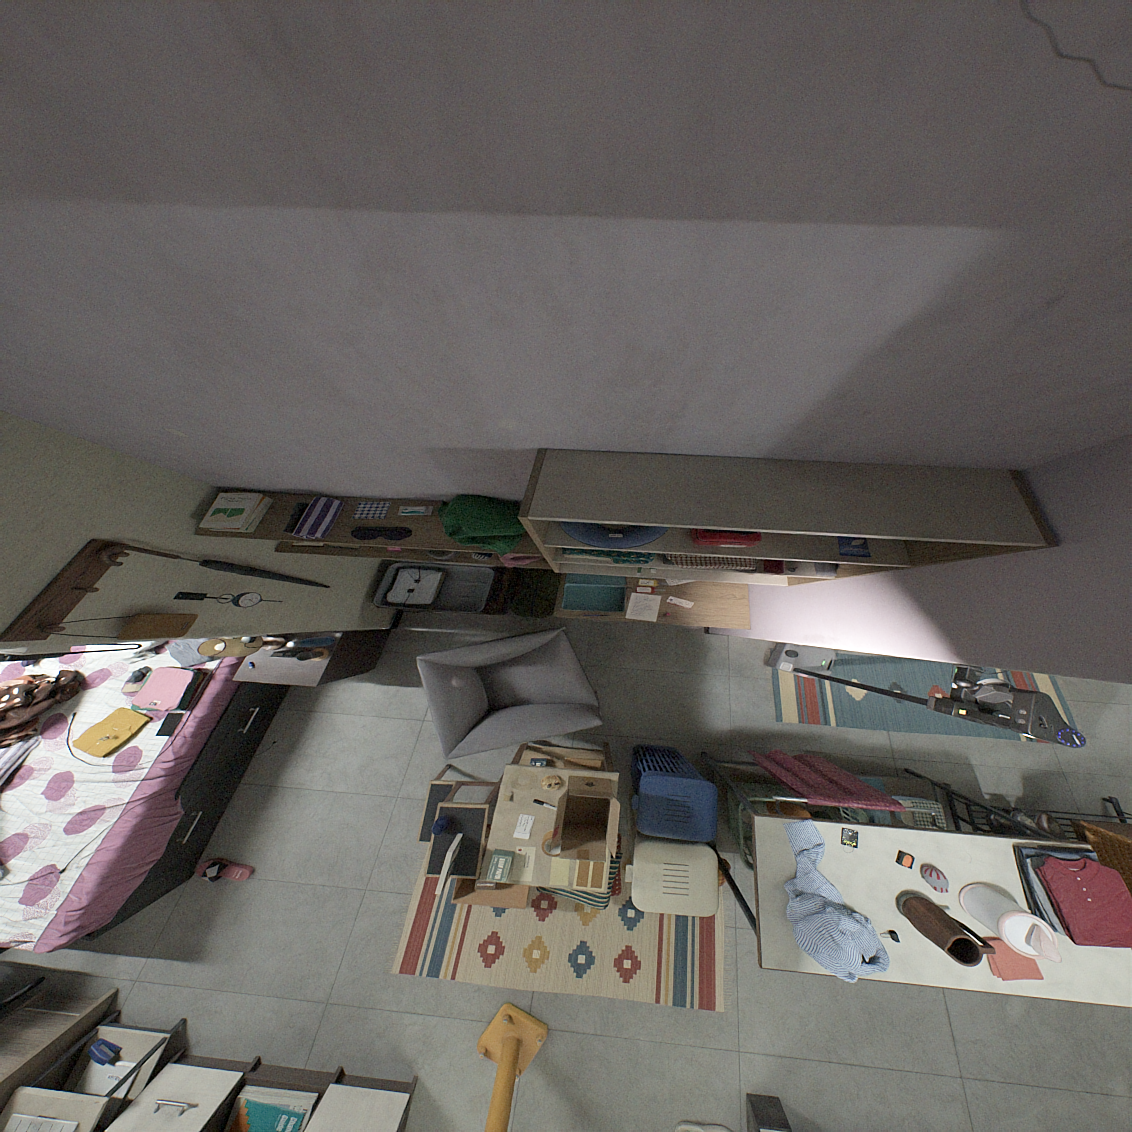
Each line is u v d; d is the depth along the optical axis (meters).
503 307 0.406
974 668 1.267
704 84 0.229
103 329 0.483
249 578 1.325
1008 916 1.124
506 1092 1.343
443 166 0.280
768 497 0.674
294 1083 1.449
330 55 0.227
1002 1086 1.468
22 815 1.563
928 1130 1.418
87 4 0.213
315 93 0.244
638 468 0.712
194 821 1.742
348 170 0.287
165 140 0.275
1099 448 0.596
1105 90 0.220
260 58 0.230
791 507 0.663
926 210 0.288
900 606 0.923
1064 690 2.181
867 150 0.255
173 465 0.991
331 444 0.792
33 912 1.412
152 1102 1.361
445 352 0.484
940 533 0.633
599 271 0.357
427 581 2.060
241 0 0.208
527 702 1.777
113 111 0.261
